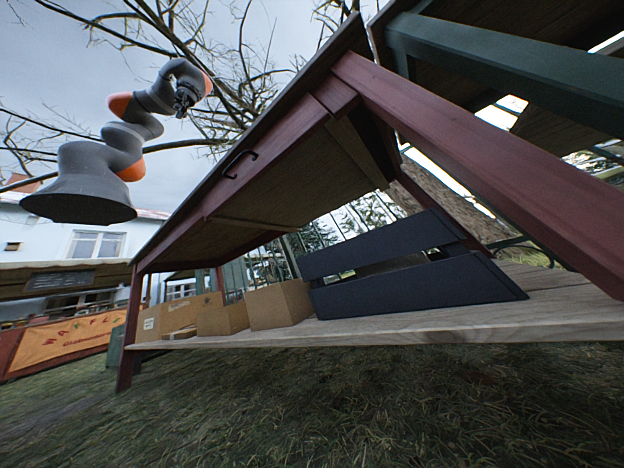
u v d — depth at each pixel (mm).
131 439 420
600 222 121
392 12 321
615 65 160
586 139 364
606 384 251
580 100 174
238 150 468
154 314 793
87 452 407
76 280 2962
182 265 1288
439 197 1662
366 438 268
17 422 741
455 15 350
